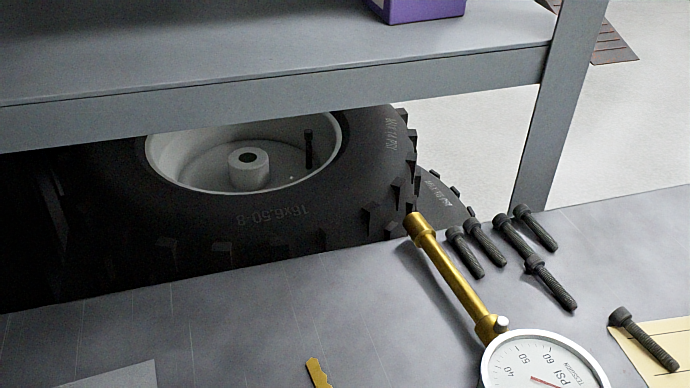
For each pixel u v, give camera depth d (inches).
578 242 13.39
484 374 9.39
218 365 10.55
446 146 79.13
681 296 12.11
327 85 13.82
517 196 17.99
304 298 11.87
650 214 14.26
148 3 16.51
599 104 89.37
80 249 22.45
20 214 24.79
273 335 11.10
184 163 27.27
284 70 13.27
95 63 13.32
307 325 11.31
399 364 10.63
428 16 15.71
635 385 10.38
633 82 95.56
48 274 27.15
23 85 12.39
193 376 10.35
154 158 24.78
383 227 22.37
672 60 102.64
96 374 10.36
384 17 15.63
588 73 98.06
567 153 78.21
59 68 13.08
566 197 70.38
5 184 23.72
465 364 10.65
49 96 12.10
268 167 26.23
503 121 84.80
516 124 84.16
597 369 9.51
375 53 14.06
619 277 12.52
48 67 13.10
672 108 88.66
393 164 23.12
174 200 20.93
